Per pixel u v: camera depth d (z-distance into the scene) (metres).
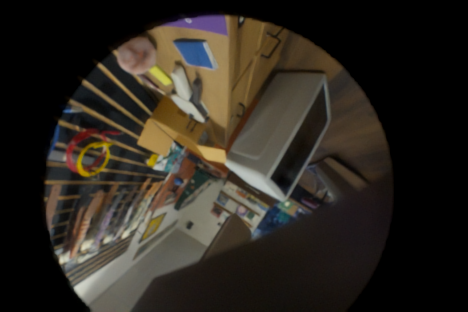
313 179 2.900
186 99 0.493
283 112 0.950
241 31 0.268
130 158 0.885
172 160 1.291
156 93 0.712
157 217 2.105
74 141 0.435
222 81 0.355
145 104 0.743
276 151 0.902
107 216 0.785
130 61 0.301
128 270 2.175
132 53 0.285
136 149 0.892
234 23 0.199
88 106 0.470
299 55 0.871
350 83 0.805
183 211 4.161
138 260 2.472
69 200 0.604
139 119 0.769
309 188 3.601
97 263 1.135
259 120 1.048
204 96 0.485
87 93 0.433
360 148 1.317
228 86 0.369
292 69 1.021
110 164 0.753
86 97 0.440
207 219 4.636
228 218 0.105
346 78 0.793
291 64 0.984
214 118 0.626
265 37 0.422
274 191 1.057
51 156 0.416
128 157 0.862
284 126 0.921
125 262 1.879
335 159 1.704
